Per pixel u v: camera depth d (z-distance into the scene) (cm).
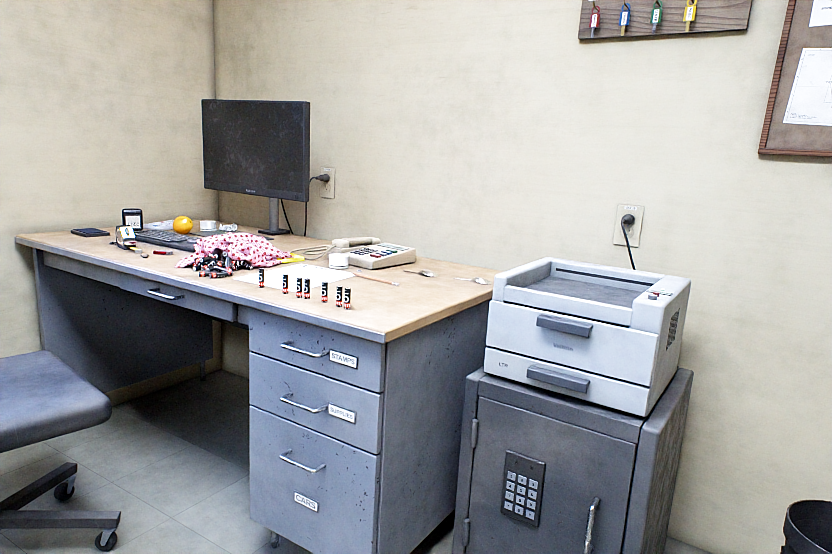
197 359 264.4
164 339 248.3
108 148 221.2
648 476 125.2
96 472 194.9
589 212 175.7
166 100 237.2
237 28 241.9
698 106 155.9
